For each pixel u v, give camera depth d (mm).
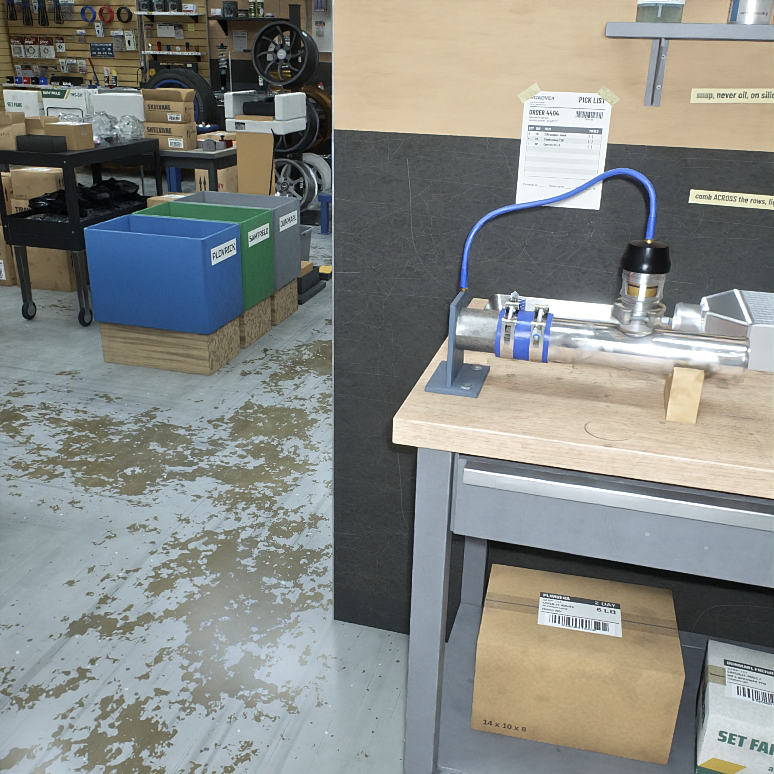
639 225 1575
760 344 1327
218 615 2136
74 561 2341
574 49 1495
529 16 1496
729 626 1830
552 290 1666
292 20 6502
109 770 1674
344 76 1625
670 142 1508
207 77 8870
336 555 2055
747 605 1799
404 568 2013
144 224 3855
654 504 1083
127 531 2491
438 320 1756
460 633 1788
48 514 2569
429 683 1330
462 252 1688
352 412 1894
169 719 1804
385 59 1592
